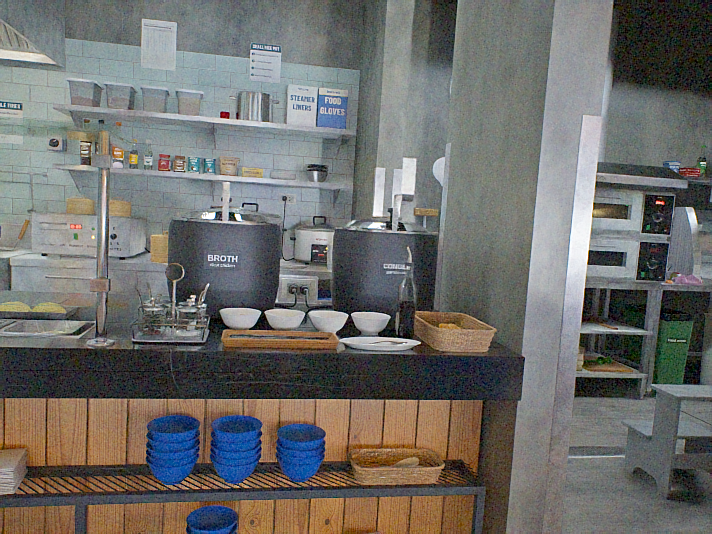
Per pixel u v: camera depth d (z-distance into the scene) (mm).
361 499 1630
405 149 4641
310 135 3869
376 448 1621
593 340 4983
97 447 1493
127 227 3229
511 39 1630
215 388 1334
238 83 3848
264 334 1467
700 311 5253
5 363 1252
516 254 1541
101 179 1285
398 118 3298
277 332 1475
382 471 1465
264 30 3840
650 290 4275
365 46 3808
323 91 3796
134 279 3158
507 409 1555
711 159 5108
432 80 4618
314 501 1607
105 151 1281
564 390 1516
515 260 1545
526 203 1498
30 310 1597
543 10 1456
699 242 4887
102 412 1485
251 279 1681
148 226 3849
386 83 3265
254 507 1580
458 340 1456
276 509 1591
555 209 1460
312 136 3913
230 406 1540
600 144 4580
